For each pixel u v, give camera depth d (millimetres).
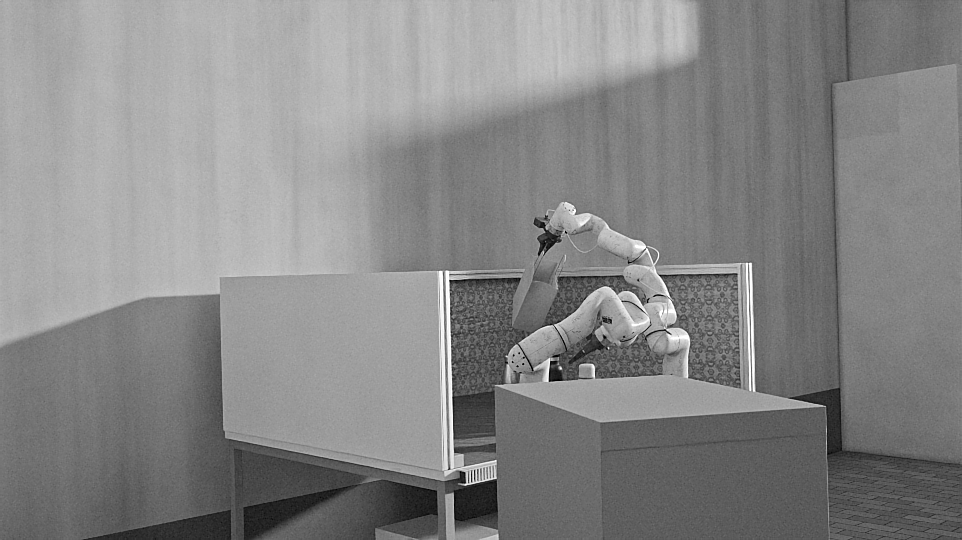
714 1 6254
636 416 2002
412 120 4586
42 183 3462
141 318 3693
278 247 4093
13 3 3409
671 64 5937
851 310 7162
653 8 5830
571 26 5340
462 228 4780
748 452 2030
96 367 3576
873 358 7050
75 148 3542
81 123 3558
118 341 3632
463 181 4791
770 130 6667
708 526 2004
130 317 3664
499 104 4965
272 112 4087
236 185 3969
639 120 5719
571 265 5300
